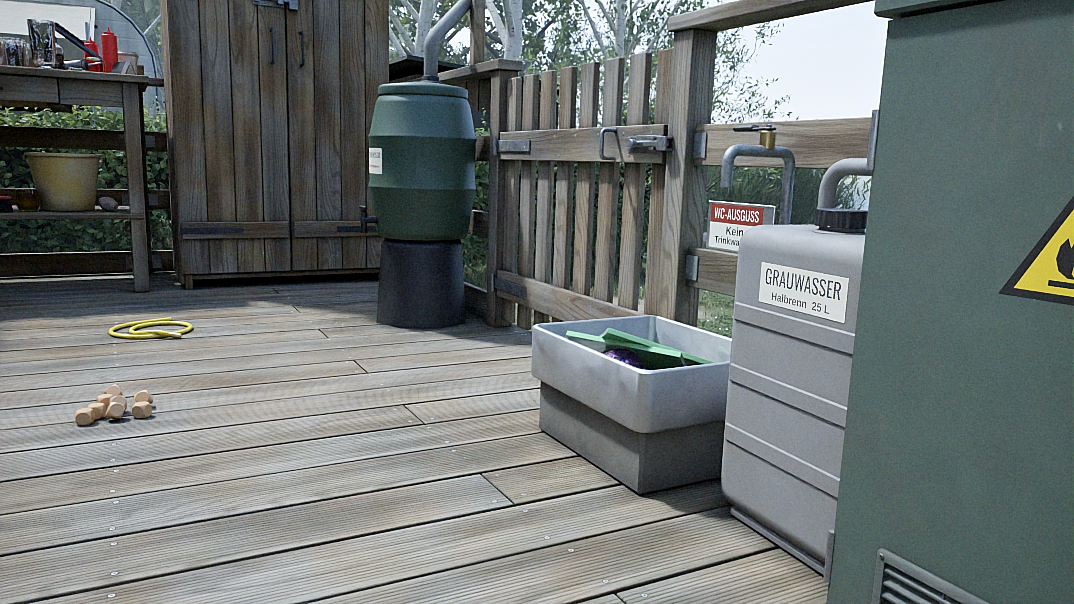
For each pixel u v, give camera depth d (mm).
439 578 1063
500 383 2010
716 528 1235
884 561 799
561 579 1070
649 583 1076
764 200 13863
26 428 1585
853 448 832
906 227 761
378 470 1425
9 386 1861
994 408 693
